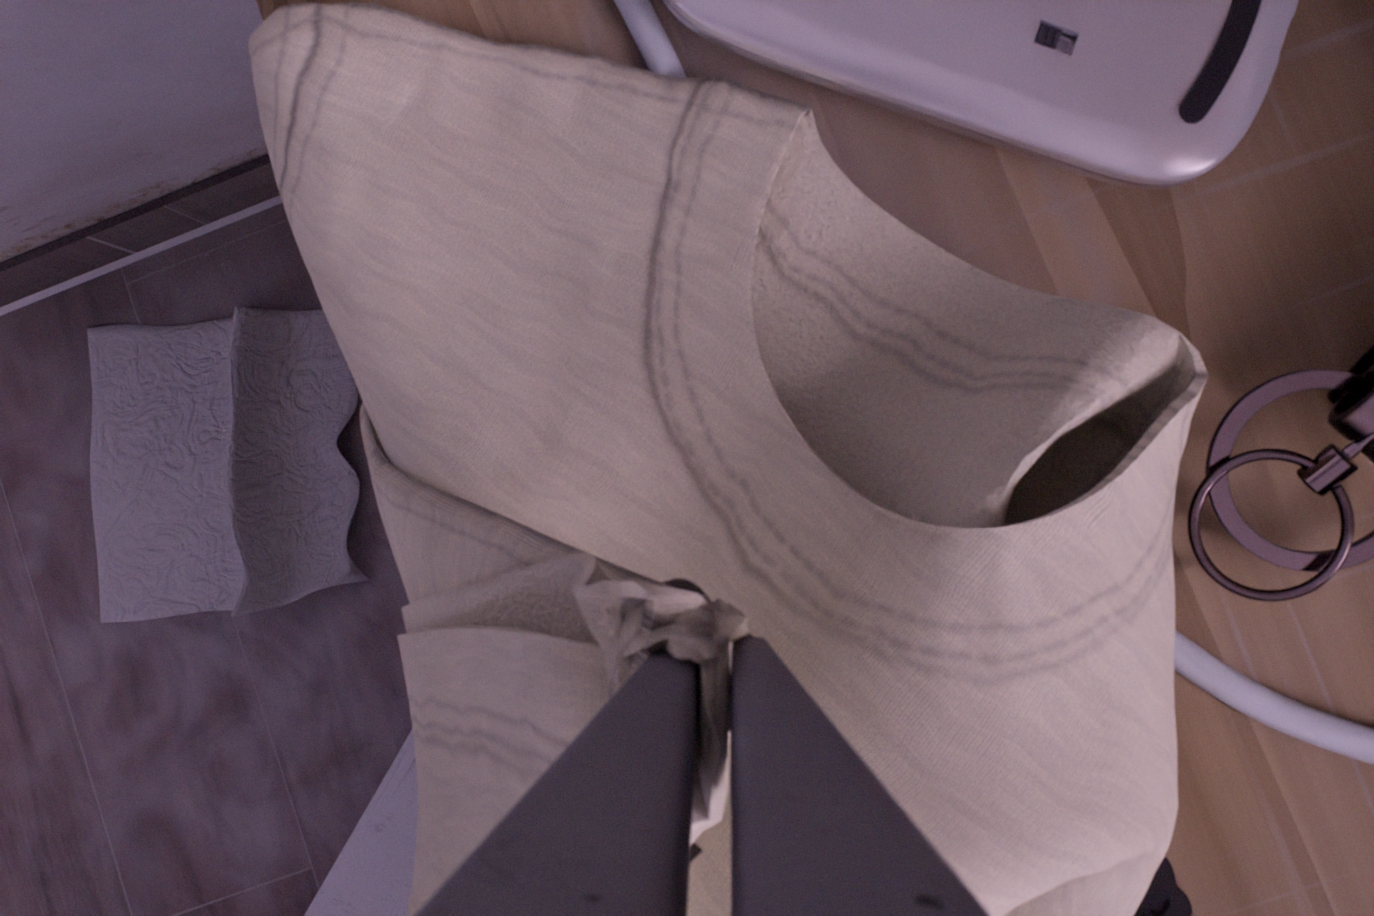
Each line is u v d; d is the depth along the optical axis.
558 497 0.186
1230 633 0.188
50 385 1.139
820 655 0.161
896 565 0.156
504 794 0.159
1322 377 0.177
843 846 0.079
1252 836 0.186
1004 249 0.196
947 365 0.184
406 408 0.196
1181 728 0.188
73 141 0.899
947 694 0.150
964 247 0.197
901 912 0.070
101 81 0.830
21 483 1.136
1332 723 0.181
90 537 1.125
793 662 0.164
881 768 0.151
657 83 0.196
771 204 0.192
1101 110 0.175
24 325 1.146
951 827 0.146
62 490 1.131
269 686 1.096
